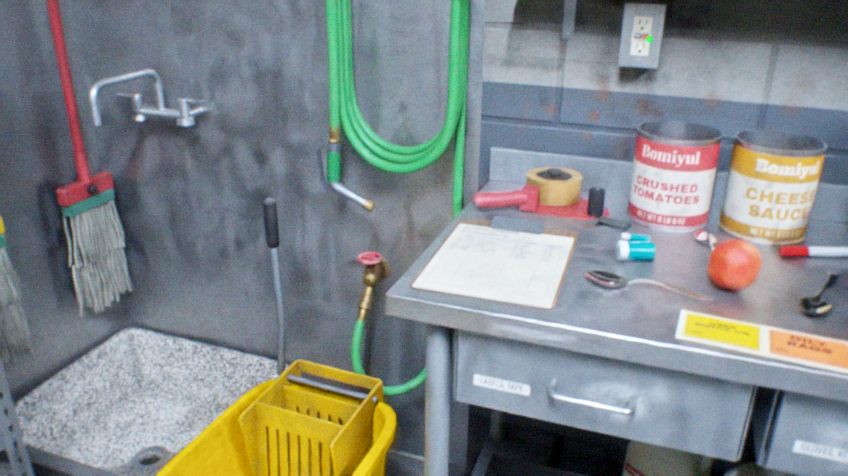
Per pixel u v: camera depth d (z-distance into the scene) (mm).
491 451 1742
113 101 1910
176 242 2021
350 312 1893
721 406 975
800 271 1155
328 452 1459
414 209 1706
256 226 1896
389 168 1565
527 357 1057
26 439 1849
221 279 2013
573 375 1041
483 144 1584
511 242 1248
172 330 2165
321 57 1641
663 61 1385
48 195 1858
